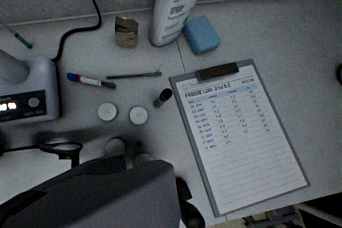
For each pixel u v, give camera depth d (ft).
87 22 0.703
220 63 0.692
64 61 0.655
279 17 0.766
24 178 0.550
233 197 0.561
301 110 0.662
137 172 0.220
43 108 0.494
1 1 0.569
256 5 0.775
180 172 0.581
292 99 0.672
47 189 0.196
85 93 0.629
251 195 0.565
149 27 0.714
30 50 0.658
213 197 0.559
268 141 0.613
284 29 0.752
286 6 0.784
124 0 0.664
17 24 0.676
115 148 0.543
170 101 0.641
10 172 0.551
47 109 0.500
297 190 0.579
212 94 0.645
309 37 0.749
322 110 0.667
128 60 0.672
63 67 0.649
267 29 0.746
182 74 0.660
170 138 0.607
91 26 0.700
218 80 0.660
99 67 0.658
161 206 0.196
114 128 0.605
